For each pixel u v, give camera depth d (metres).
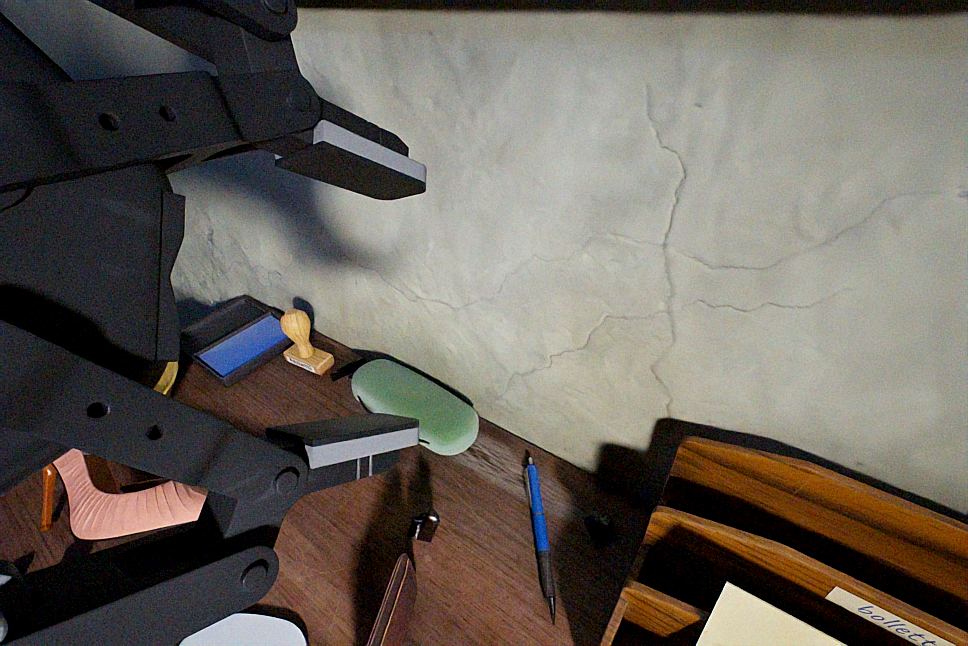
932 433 0.240
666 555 0.319
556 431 0.428
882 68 0.179
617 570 0.362
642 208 0.265
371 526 0.399
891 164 0.192
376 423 0.131
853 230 0.212
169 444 0.079
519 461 0.443
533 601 0.347
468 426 0.436
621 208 0.273
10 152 0.062
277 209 0.506
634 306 0.305
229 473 0.092
